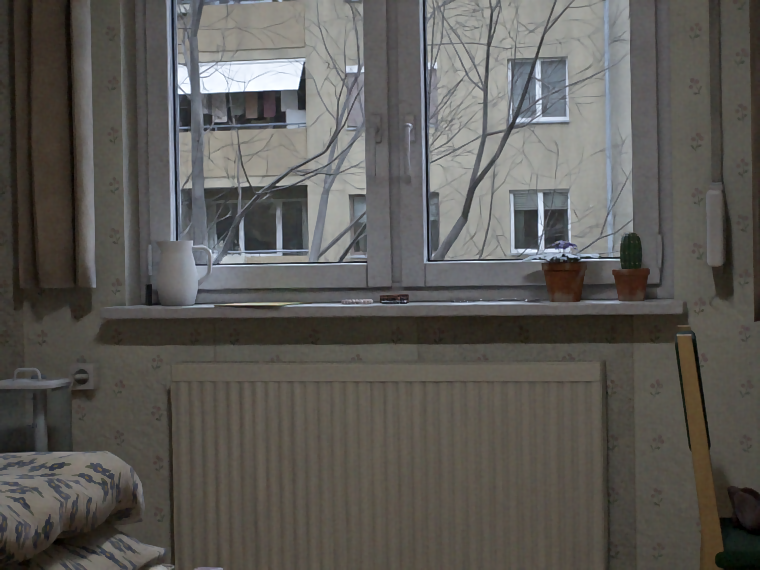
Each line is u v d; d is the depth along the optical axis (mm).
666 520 4195
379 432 4240
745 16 4123
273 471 4306
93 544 2752
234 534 4334
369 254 4433
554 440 4136
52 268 4440
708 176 4153
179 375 4358
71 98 4485
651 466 4201
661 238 4249
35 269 4518
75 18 4369
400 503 4232
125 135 4529
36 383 4229
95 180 4529
